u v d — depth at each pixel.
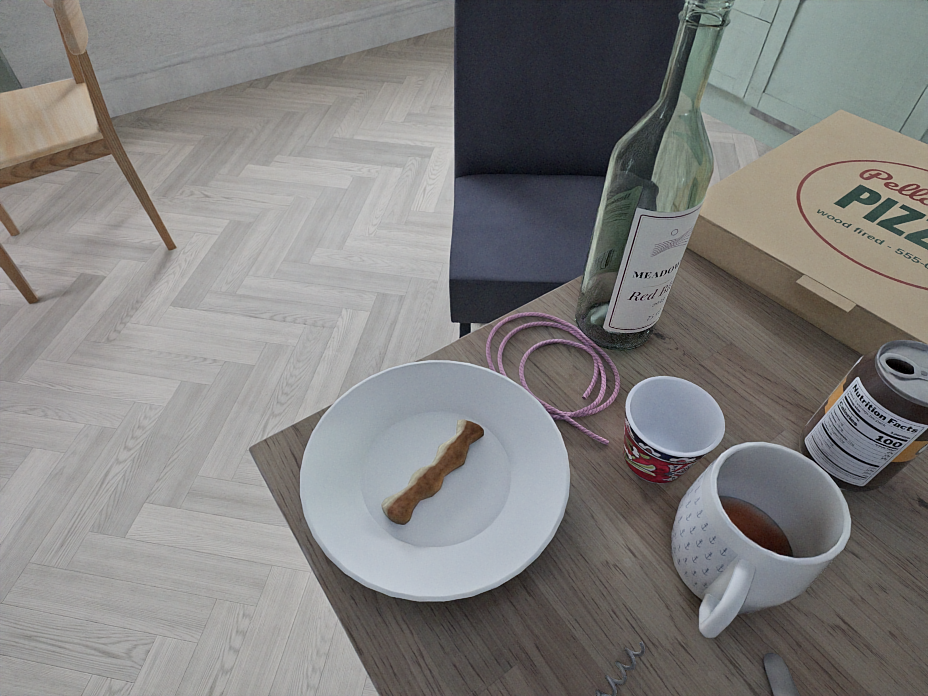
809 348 0.546
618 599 0.396
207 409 1.593
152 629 1.228
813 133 0.712
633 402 0.441
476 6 1.469
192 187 2.272
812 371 0.528
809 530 0.378
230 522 1.383
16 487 1.437
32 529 1.367
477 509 0.432
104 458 1.492
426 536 0.418
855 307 0.521
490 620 0.387
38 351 1.722
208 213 2.165
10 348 1.729
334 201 2.221
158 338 1.760
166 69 2.626
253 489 1.439
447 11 3.248
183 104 2.703
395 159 2.416
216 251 2.025
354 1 2.937
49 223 2.118
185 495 1.427
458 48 1.533
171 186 2.275
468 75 1.565
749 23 2.305
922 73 1.920
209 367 1.689
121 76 2.541
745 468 0.391
